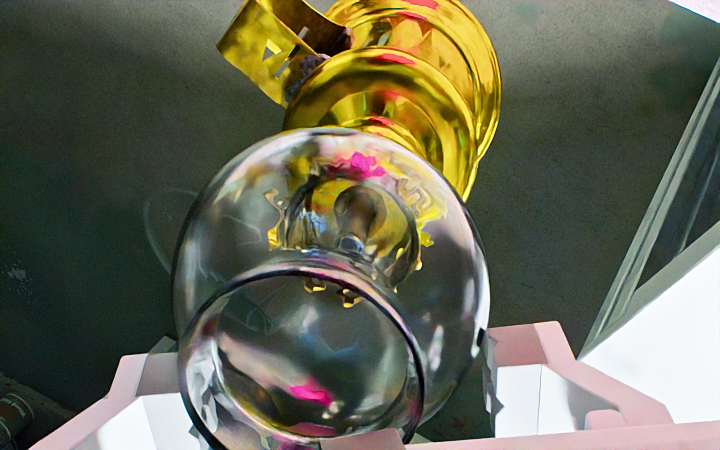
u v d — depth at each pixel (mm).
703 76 1156
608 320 616
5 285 2071
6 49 1617
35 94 1657
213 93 1490
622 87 1208
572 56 1209
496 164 1358
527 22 1205
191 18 1417
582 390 150
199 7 1399
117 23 1481
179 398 157
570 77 1228
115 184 1718
